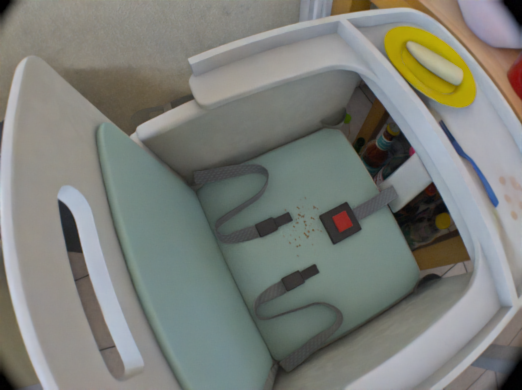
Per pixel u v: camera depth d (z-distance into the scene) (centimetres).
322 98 40.3
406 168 36.3
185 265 24.9
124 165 21.8
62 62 46.7
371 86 35.8
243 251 42.6
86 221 15.3
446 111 29.2
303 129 47.1
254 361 27.7
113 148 20.9
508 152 27.2
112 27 46.9
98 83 58.7
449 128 28.4
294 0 61.5
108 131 21.1
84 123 18.6
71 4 35.7
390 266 40.6
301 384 27.0
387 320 34.3
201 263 29.6
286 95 35.9
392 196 41.4
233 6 57.0
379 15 32.6
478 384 69.6
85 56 49.4
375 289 39.6
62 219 50.9
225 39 66.4
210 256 34.4
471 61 29.9
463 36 31.1
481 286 22.2
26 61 12.1
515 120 26.3
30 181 10.5
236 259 42.2
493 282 22.1
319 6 59.6
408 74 29.3
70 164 14.9
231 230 43.7
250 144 43.9
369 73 31.4
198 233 34.4
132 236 17.9
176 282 21.1
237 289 38.7
